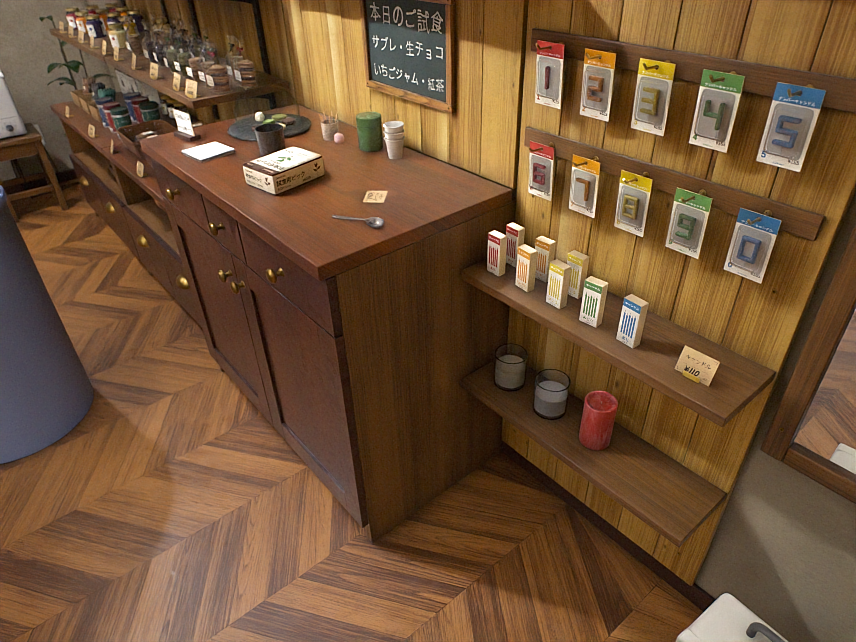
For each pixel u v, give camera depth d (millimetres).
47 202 3488
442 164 1469
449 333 1412
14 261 1692
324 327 1202
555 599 1450
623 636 1374
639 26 973
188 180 1472
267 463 1825
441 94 1384
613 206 1150
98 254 2950
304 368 1421
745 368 1031
